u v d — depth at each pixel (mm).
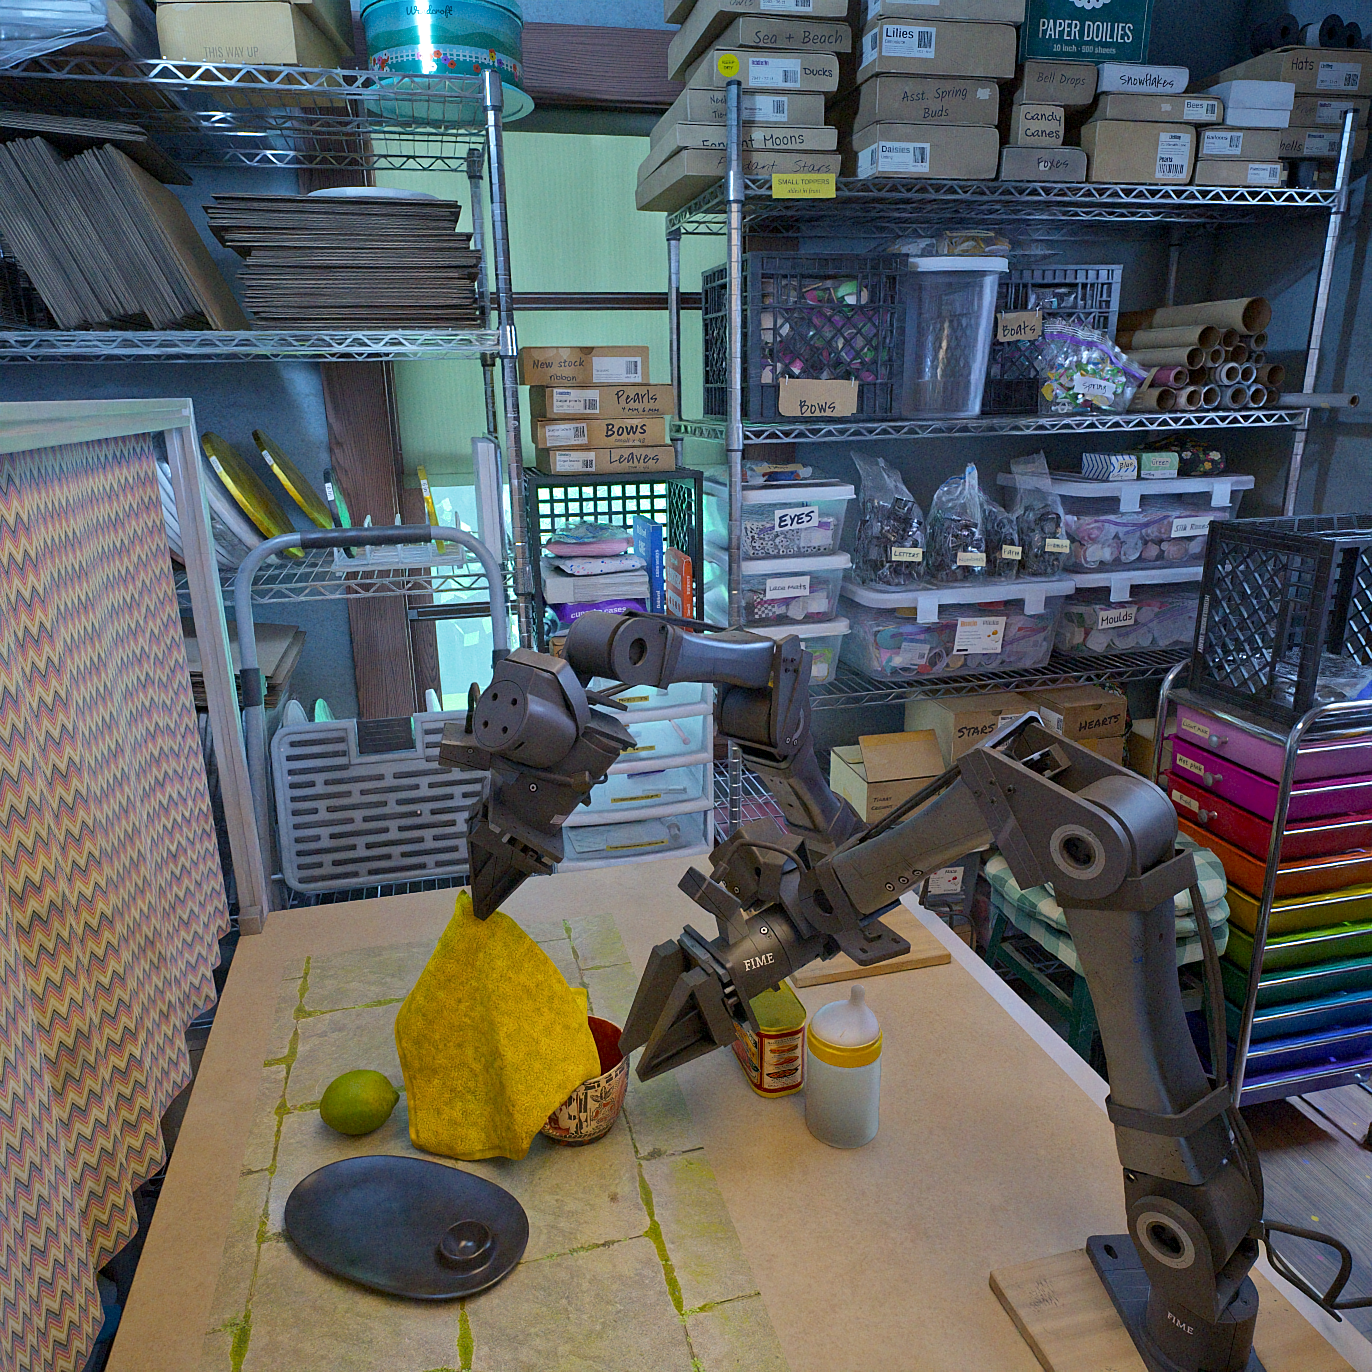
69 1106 770
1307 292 2151
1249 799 1807
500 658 1625
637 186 1945
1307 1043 1901
